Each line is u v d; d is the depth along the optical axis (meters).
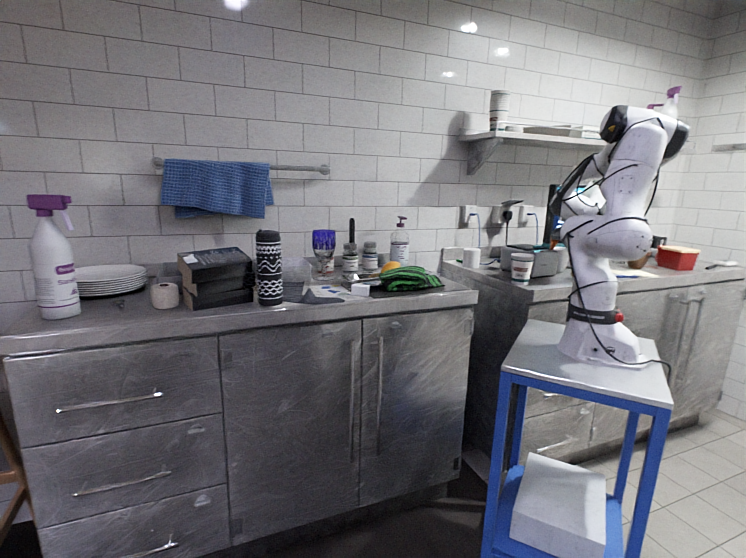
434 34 1.725
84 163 1.357
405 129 1.771
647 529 1.580
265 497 1.292
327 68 1.589
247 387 1.186
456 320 1.430
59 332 0.957
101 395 1.038
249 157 1.552
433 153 1.850
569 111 2.098
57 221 1.364
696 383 2.057
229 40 1.439
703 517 1.646
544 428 1.673
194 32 1.394
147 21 1.337
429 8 1.692
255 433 1.228
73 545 1.095
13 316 1.376
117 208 1.423
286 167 1.541
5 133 1.263
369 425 1.386
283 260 1.637
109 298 1.233
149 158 1.426
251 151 1.550
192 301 1.129
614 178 1.071
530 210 2.107
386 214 1.828
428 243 1.948
